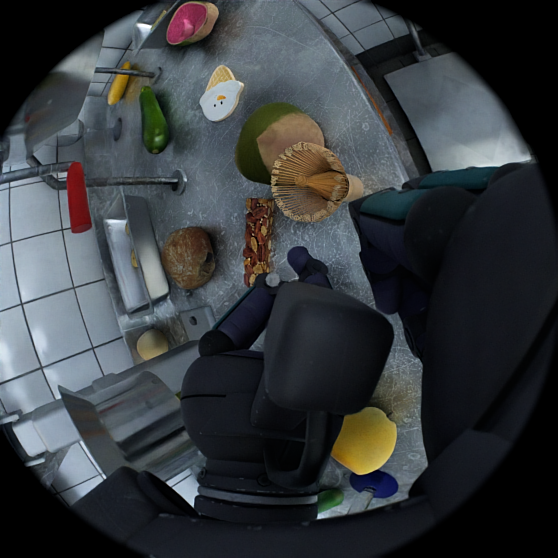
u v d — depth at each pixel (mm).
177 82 381
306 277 132
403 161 771
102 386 259
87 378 511
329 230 288
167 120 421
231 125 333
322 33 210
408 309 74
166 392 215
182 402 77
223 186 371
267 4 226
